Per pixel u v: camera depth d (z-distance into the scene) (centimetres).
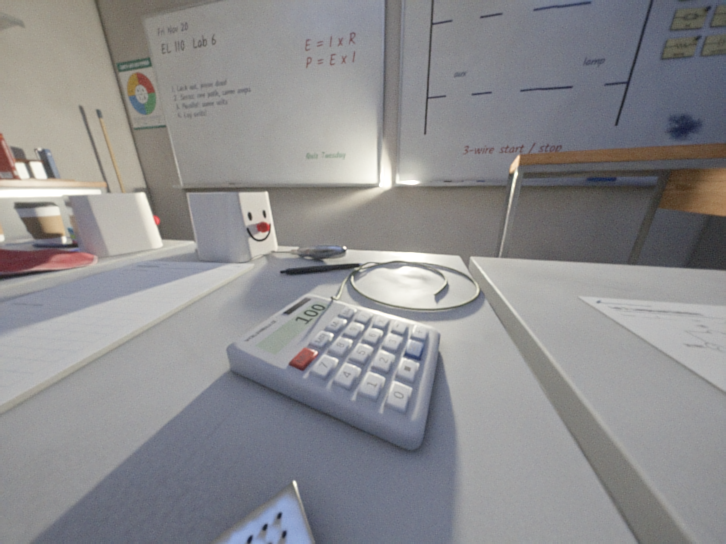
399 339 17.3
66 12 148.7
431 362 15.5
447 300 26.7
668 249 133.4
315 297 23.5
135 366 16.7
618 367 16.4
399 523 8.8
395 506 9.2
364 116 146.2
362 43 134.4
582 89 119.3
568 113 123.6
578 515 8.9
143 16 156.3
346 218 171.2
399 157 149.2
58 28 146.0
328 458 10.9
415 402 12.5
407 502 9.4
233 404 13.7
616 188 130.1
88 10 158.7
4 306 24.2
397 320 19.7
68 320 21.6
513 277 33.7
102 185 139.5
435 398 14.1
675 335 19.7
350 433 12.1
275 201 179.7
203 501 9.4
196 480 10.1
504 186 142.2
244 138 168.1
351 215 169.7
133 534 8.4
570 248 144.7
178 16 151.9
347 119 149.0
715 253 121.1
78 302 25.1
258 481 10.1
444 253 163.3
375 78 138.5
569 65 117.6
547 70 120.1
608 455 11.9
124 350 18.4
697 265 128.8
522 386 14.9
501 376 15.8
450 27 123.4
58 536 8.3
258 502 9.4
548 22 114.3
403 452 11.2
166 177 195.3
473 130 135.7
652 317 22.6
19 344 18.1
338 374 13.8
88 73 161.4
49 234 54.2
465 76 128.6
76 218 42.0
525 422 12.6
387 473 10.3
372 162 153.8
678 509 9.0
